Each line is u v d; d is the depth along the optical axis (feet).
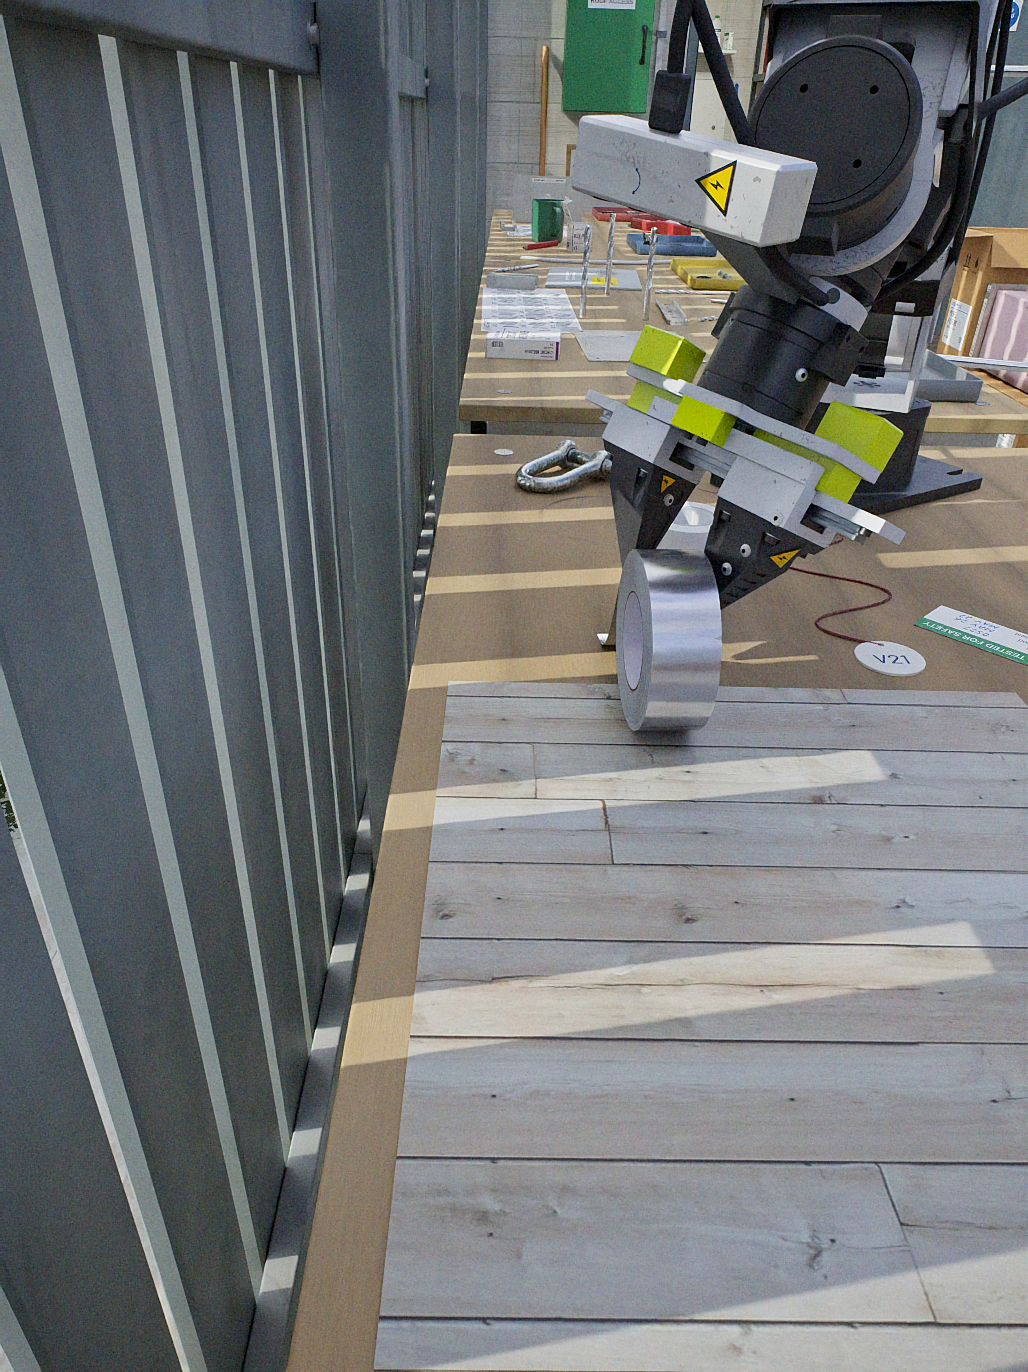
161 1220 1.856
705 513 2.037
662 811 1.405
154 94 1.662
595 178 1.173
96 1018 1.553
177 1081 1.892
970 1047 1.057
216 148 2.020
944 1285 0.838
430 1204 0.888
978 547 2.342
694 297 5.600
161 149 1.701
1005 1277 0.846
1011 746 1.579
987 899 1.262
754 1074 1.020
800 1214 0.890
